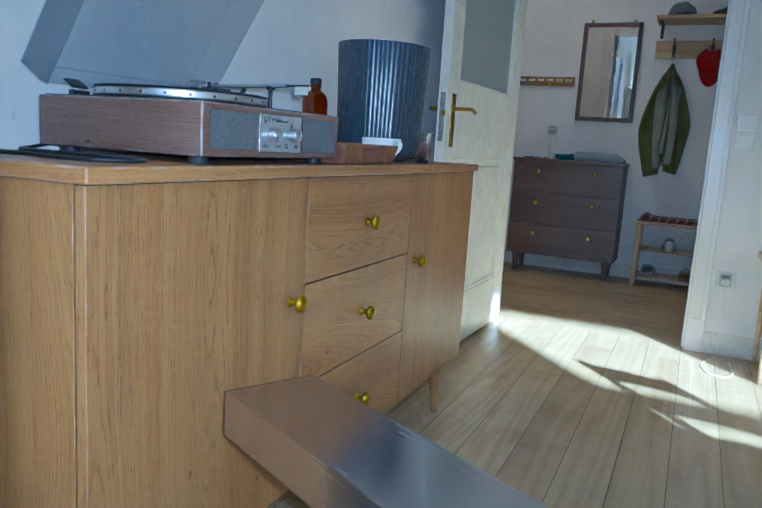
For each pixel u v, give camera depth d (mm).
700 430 2341
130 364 931
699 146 4938
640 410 2492
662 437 2261
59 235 851
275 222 1212
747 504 1850
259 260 1181
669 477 1979
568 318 3822
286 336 1294
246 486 1233
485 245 3368
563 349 3209
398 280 1767
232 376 1151
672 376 2908
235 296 1131
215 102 1053
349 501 757
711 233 3227
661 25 4926
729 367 3089
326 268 1405
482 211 3257
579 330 3575
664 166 4968
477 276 3344
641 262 5201
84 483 889
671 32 4926
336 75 2228
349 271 1506
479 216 3226
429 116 3022
